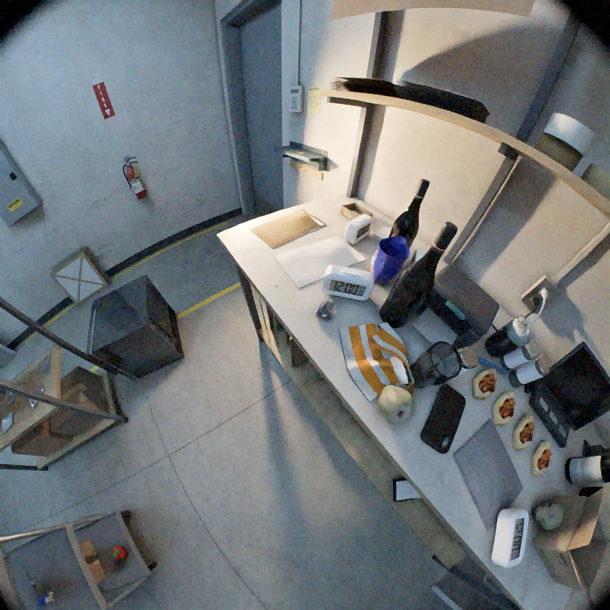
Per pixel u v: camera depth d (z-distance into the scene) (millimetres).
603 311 249
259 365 1366
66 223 1129
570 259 305
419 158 567
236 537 772
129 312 980
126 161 1147
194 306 1617
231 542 752
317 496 932
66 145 731
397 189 725
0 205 534
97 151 948
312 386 1117
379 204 847
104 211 1344
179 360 1352
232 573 640
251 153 1733
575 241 274
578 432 296
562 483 230
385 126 581
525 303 465
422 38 252
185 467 970
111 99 726
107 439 974
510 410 359
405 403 337
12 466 457
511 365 413
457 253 640
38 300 1266
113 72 577
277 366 1367
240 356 1396
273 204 1963
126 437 1009
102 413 864
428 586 548
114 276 1828
